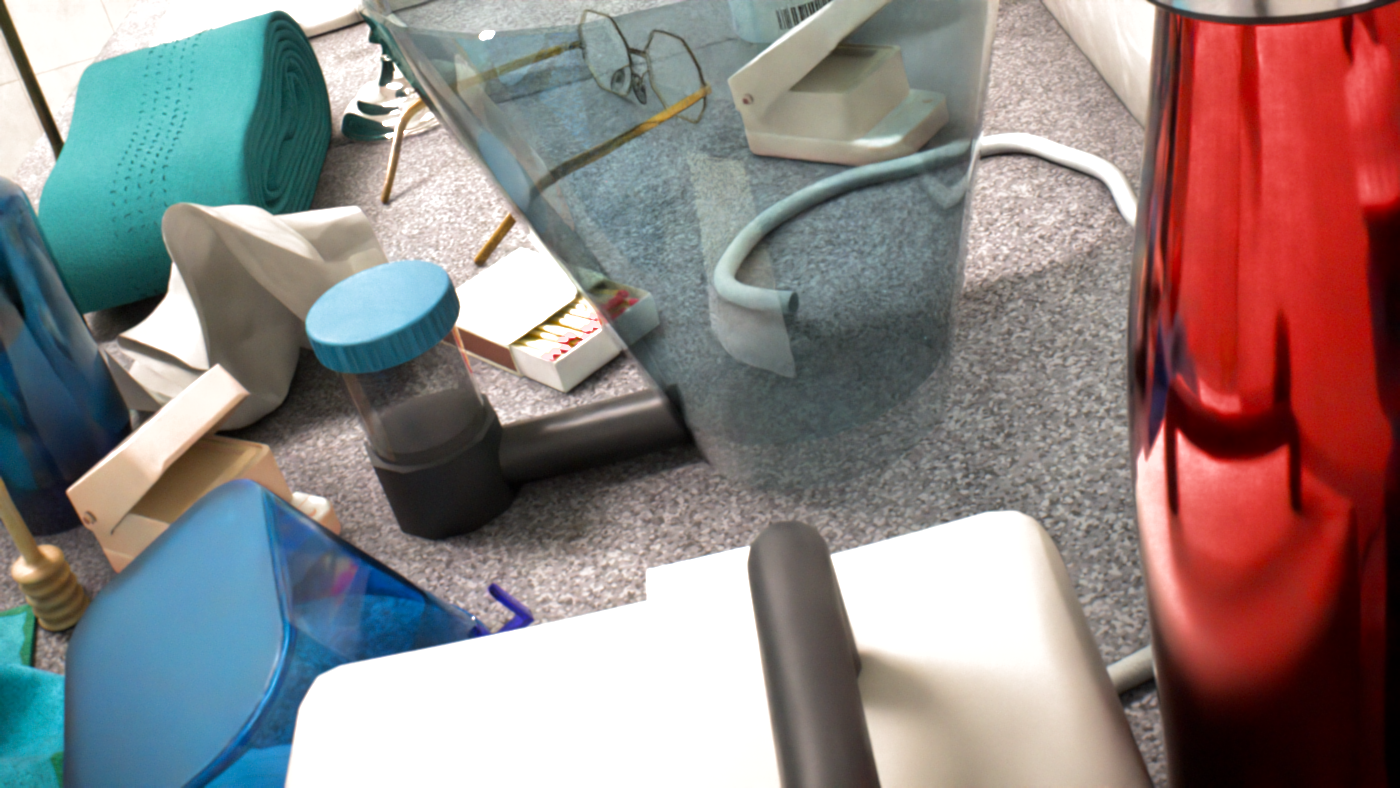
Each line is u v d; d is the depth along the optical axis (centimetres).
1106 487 45.6
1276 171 19.6
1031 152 65.3
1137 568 42.0
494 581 49.7
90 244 72.6
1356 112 19.0
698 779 26.0
